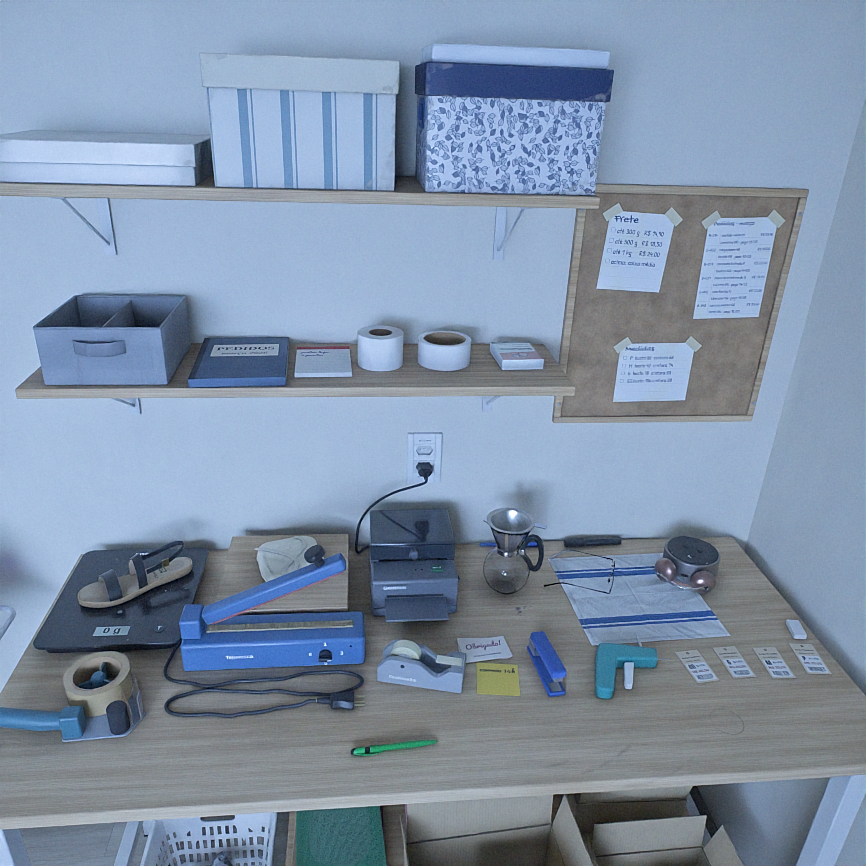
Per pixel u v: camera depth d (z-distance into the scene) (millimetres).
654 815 1744
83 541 1586
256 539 1551
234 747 1137
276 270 1373
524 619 1437
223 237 1337
